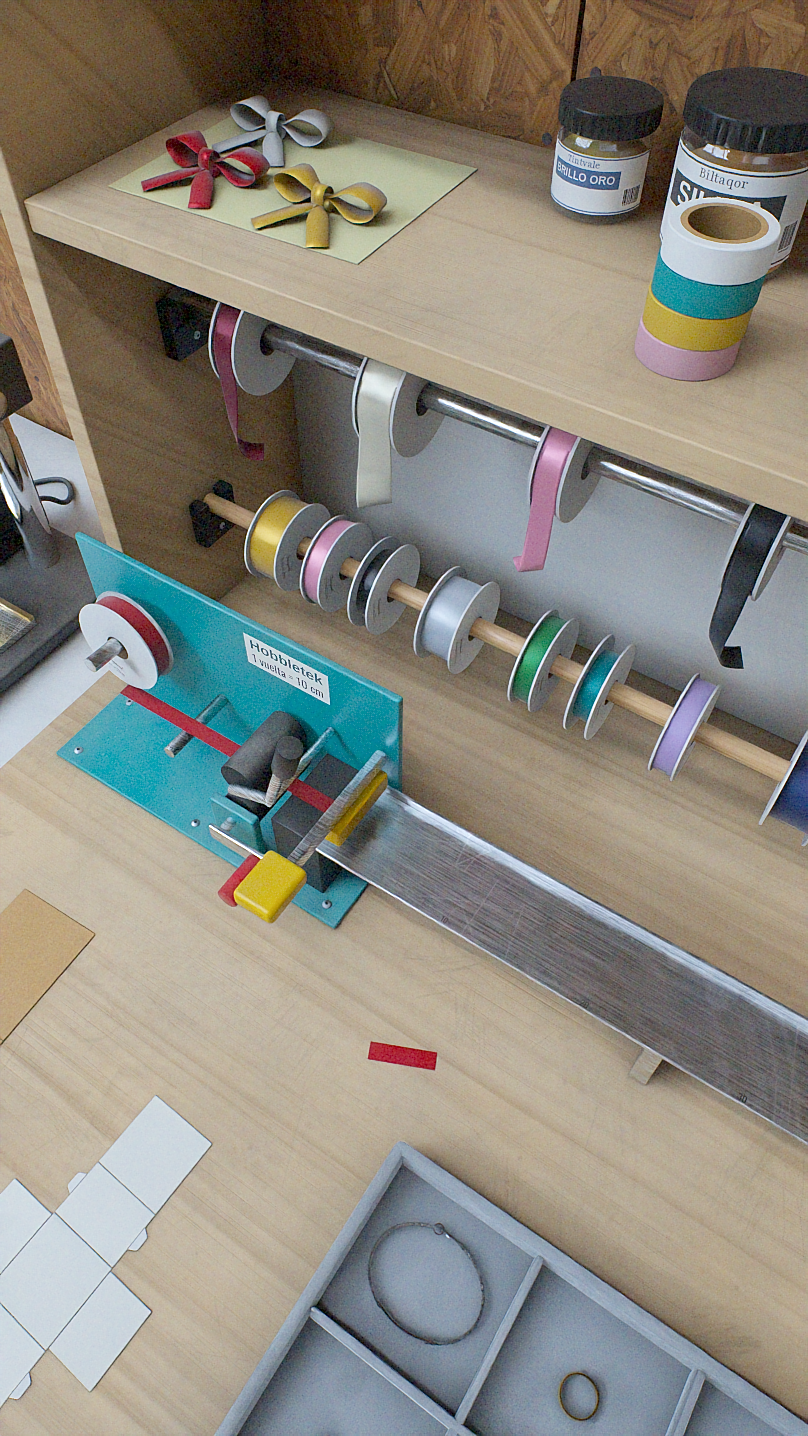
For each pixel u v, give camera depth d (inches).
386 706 23.70
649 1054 22.94
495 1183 23.03
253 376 25.53
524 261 19.46
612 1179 23.08
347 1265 21.76
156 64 22.50
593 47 20.98
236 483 32.61
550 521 22.32
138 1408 20.34
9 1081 24.49
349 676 23.77
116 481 27.60
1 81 19.55
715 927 27.09
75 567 37.62
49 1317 21.30
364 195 19.88
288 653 24.66
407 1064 24.73
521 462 29.47
